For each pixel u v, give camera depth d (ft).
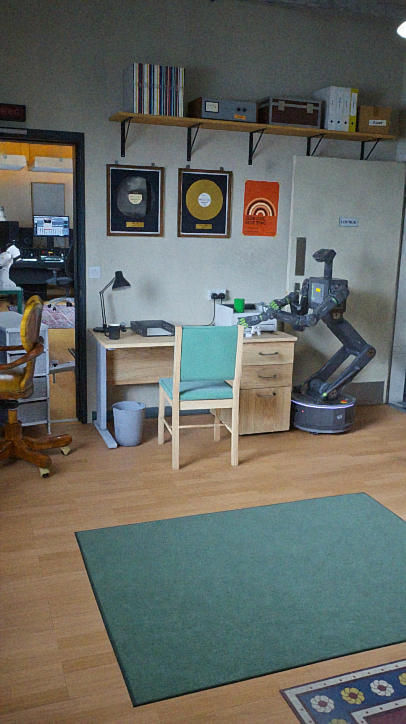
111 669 7.367
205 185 16.012
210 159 15.970
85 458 13.840
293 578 9.340
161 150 15.510
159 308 16.299
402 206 17.543
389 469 13.709
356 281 17.522
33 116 14.381
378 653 7.776
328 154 17.041
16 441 13.164
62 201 41.593
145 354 15.798
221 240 16.500
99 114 14.855
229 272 16.755
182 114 14.545
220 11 15.323
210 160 15.976
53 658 7.523
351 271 17.405
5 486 12.285
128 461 13.739
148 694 6.970
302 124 15.611
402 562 9.873
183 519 11.094
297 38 16.107
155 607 8.543
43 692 6.980
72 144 15.019
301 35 16.127
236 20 15.496
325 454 14.500
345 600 8.827
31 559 9.688
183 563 9.663
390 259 17.754
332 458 14.262
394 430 16.360
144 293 16.086
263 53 15.887
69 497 11.881
